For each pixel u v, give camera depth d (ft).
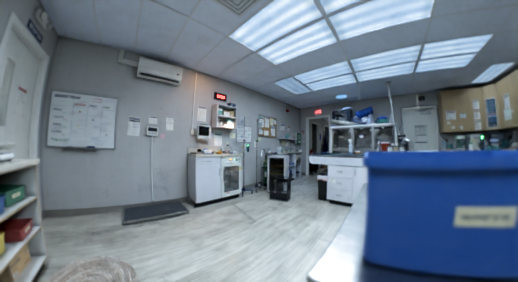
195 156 8.533
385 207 0.608
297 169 18.652
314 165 20.292
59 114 4.084
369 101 14.628
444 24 3.600
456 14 2.915
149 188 7.588
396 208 0.572
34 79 2.780
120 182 6.389
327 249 0.830
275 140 16.667
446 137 9.044
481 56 3.938
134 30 5.324
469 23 2.880
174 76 8.327
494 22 2.086
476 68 4.946
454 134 8.495
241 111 13.181
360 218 1.178
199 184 8.597
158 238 4.927
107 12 3.874
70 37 4.119
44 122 3.532
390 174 0.603
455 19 3.119
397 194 0.575
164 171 8.347
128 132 6.847
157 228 5.604
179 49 7.409
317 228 6.482
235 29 6.268
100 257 2.954
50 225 2.999
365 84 11.272
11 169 1.004
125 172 6.637
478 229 0.294
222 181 9.796
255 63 9.430
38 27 2.227
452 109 8.132
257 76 11.425
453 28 3.529
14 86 1.773
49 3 2.194
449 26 3.553
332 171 9.525
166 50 7.318
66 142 4.357
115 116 6.282
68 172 4.383
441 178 0.442
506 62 3.118
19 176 1.462
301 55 8.269
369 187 0.681
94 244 3.364
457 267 0.328
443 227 0.411
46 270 1.525
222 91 11.740
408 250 0.507
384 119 11.628
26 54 2.074
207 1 4.631
